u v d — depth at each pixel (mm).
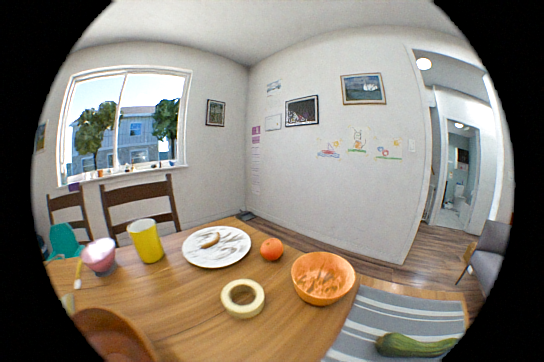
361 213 1219
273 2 565
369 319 119
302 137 1564
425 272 625
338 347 87
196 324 123
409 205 864
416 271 705
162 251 264
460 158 1415
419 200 779
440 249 774
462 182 1447
